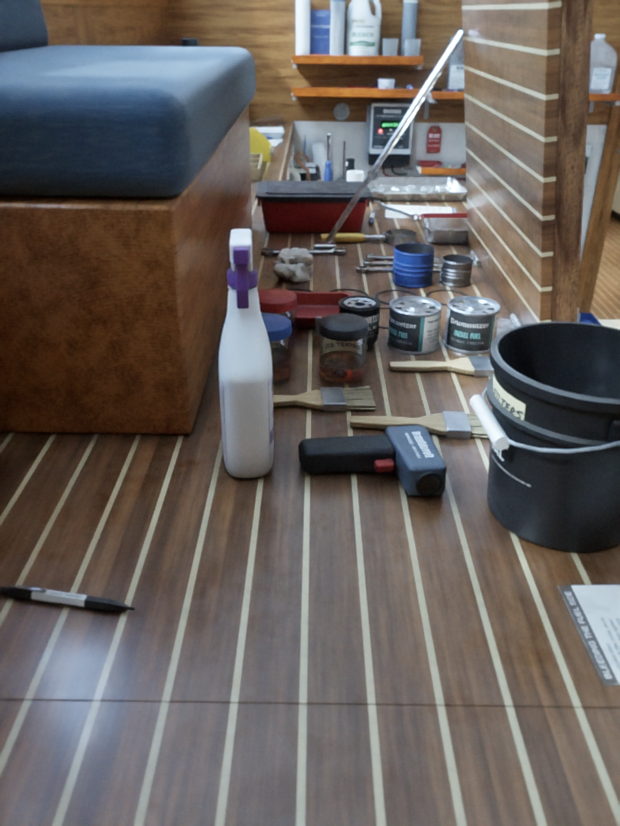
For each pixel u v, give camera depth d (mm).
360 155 3783
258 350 814
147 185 815
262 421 833
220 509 818
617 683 610
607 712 586
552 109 1011
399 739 562
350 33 3379
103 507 819
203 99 910
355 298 1213
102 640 647
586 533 742
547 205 1075
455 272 1475
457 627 665
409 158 3725
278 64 3578
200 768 539
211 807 513
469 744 559
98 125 781
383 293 1452
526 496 747
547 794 524
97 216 819
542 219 1086
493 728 572
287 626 664
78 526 789
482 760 547
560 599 699
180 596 696
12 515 805
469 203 1670
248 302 775
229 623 666
